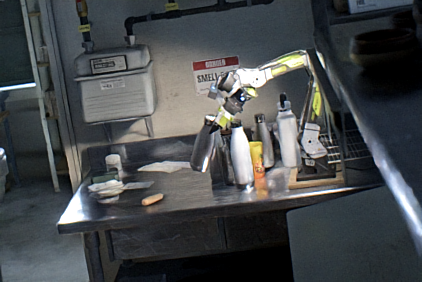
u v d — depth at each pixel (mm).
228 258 3795
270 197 3158
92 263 3326
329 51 1729
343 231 2142
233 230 3220
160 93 3947
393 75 1406
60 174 7347
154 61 3936
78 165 4022
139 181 3645
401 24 1616
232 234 3222
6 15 7267
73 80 3768
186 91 3929
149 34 3928
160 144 3927
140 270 3874
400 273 1811
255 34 3858
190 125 3941
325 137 3729
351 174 3244
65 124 4012
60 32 3987
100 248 4062
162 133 3964
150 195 3431
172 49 3919
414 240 782
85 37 3833
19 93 7330
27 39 6785
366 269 1886
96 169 3940
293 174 3323
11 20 7265
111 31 3952
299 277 1959
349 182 3159
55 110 6794
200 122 3933
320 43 1873
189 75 3920
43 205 6572
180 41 3910
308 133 3234
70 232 3266
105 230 3297
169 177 3630
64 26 3981
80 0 3793
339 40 1824
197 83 3916
